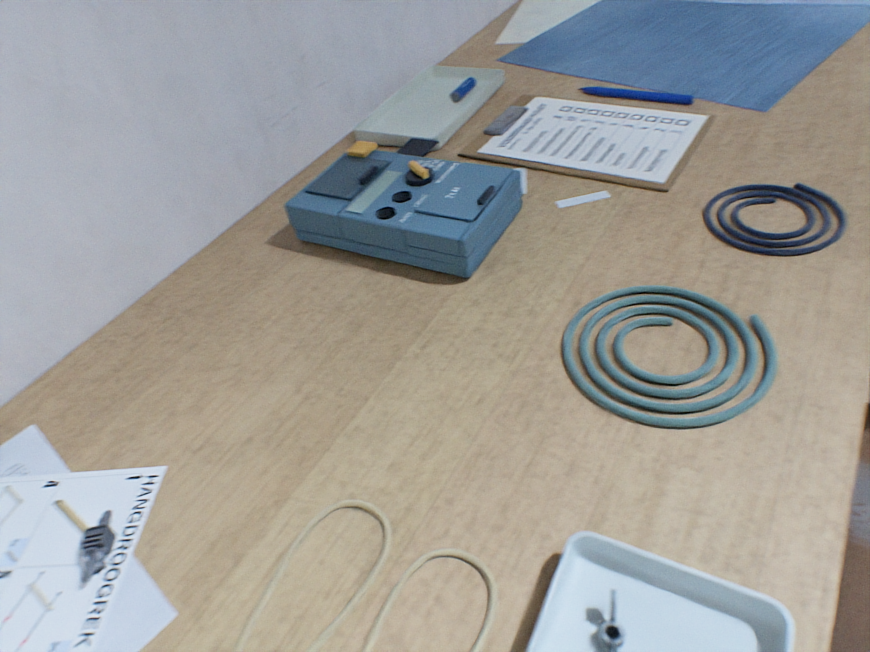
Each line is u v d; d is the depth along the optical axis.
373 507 0.377
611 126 0.675
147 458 0.439
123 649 0.341
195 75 0.577
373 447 0.415
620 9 0.947
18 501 0.428
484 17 0.993
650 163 0.608
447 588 0.338
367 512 0.380
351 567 0.355
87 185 0.519
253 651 0.329
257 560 0.368
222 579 0.362
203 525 0.391
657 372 0.424
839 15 0.805
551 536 0.350
